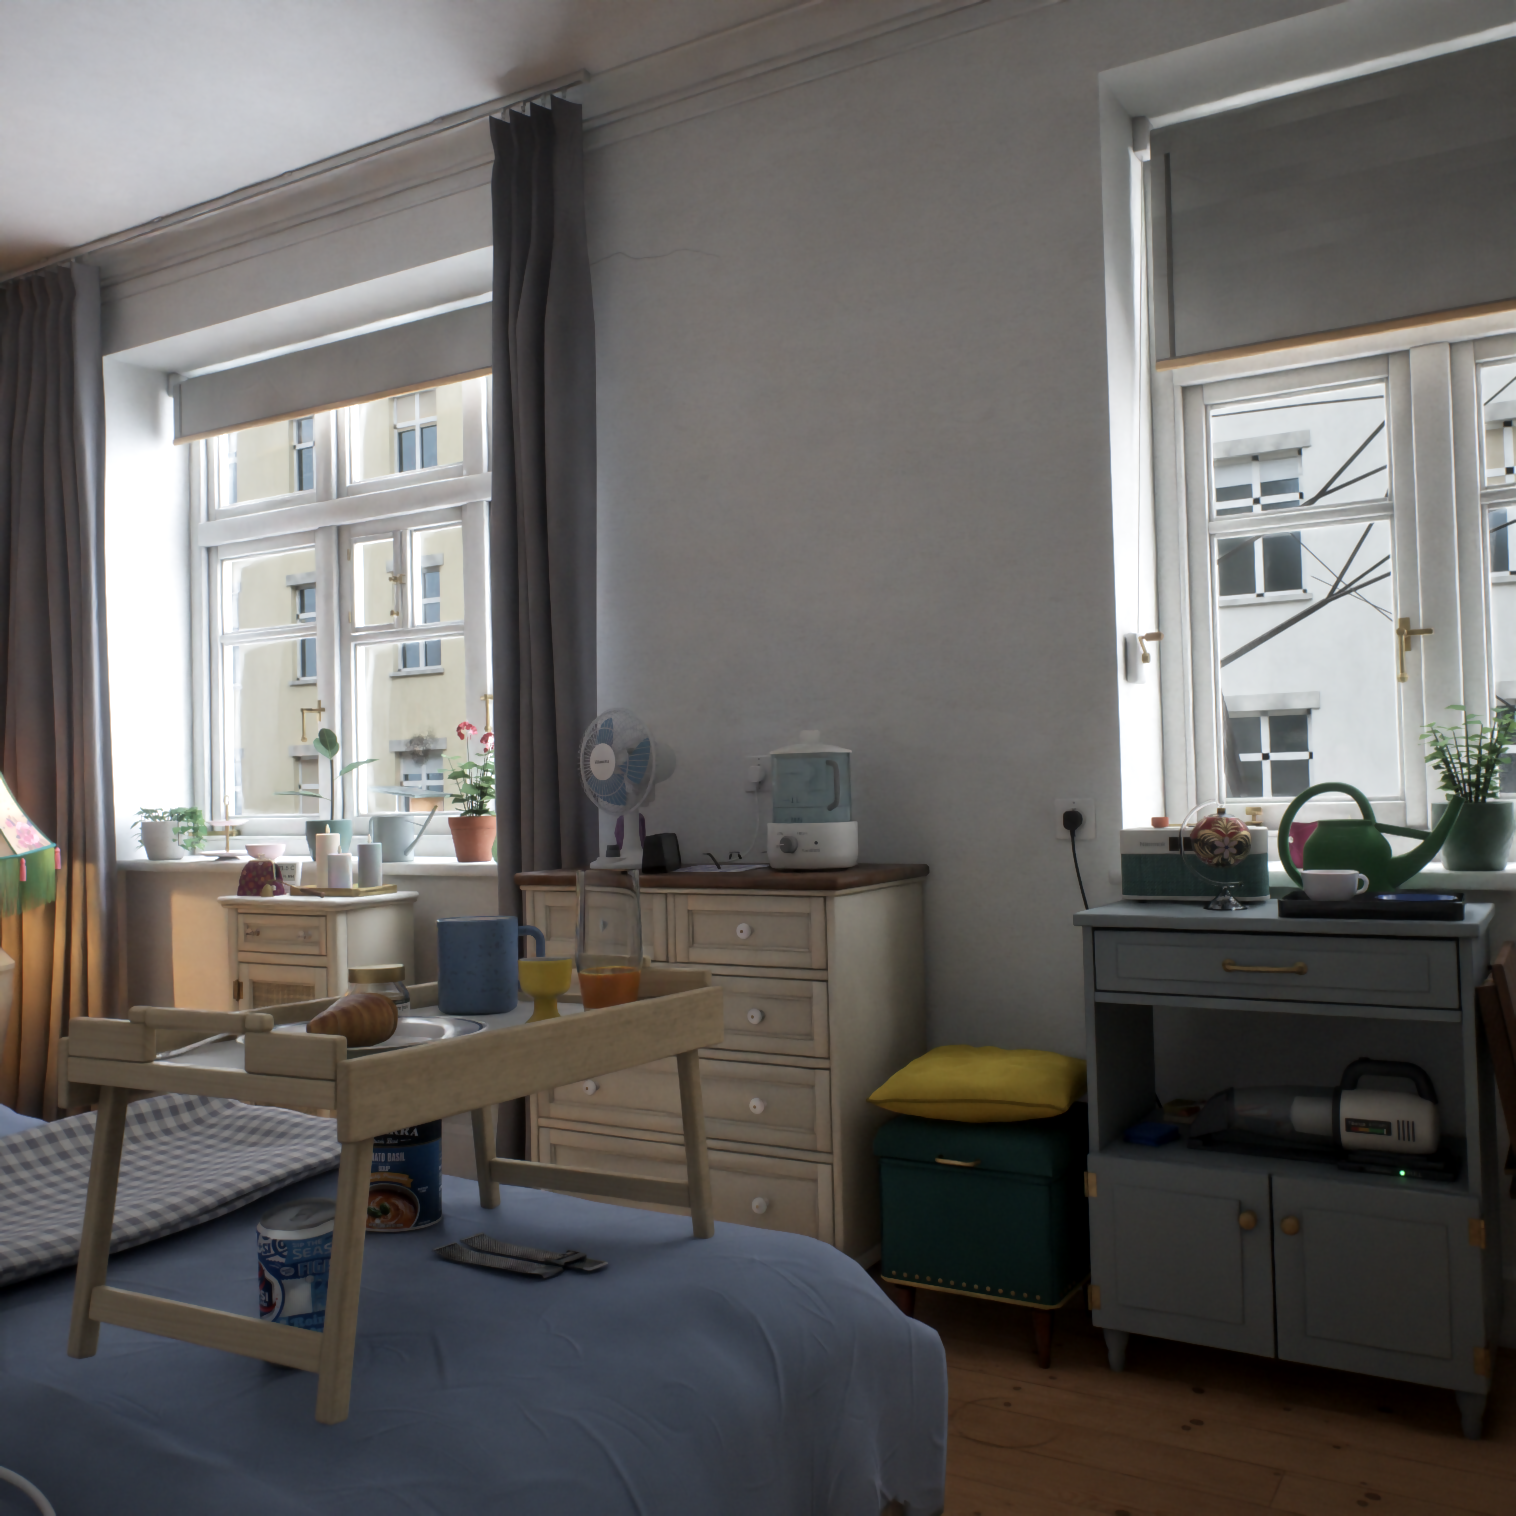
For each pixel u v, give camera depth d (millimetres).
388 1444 987
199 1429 1008
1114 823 2787
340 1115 969
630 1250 1352
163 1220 1429
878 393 3064
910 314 3027
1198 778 3036
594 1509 986
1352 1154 2259
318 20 3090
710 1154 2762
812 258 3152
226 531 4602
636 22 3130
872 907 2762
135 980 4431
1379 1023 2591
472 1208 1516
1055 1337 2559
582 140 3371
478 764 4045
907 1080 2533
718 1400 1129
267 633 4552
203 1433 1004
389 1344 1148
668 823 3331
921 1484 1408
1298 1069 2662
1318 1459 2079
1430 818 2779
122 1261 1403
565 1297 1230
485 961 1393
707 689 3280
